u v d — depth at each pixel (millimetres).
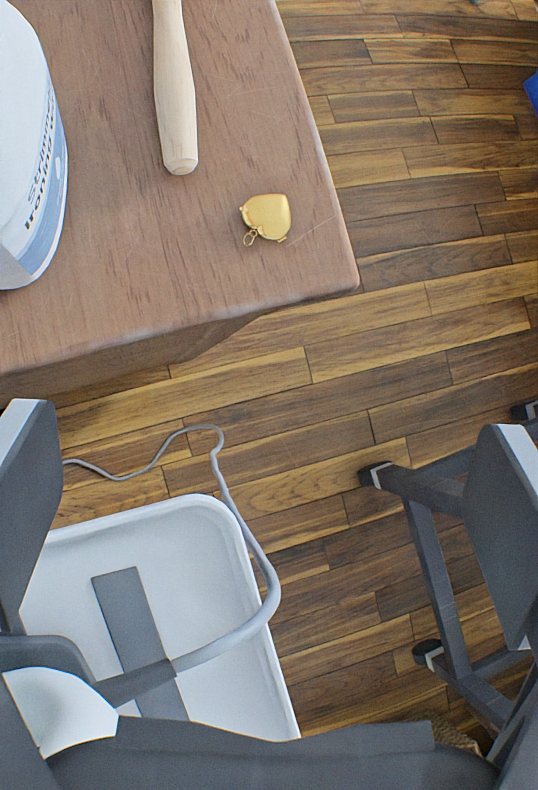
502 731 74
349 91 1184
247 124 274
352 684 1223
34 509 99
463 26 1241
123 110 261
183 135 251
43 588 263
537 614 85
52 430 108
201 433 1144
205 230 272
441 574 1029
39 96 167
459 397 1251
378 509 1220
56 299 259
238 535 273
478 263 1254
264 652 283
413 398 1229
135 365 776
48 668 240
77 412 1095
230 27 270
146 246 267
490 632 1290
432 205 1228
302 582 1193
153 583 274
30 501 97
